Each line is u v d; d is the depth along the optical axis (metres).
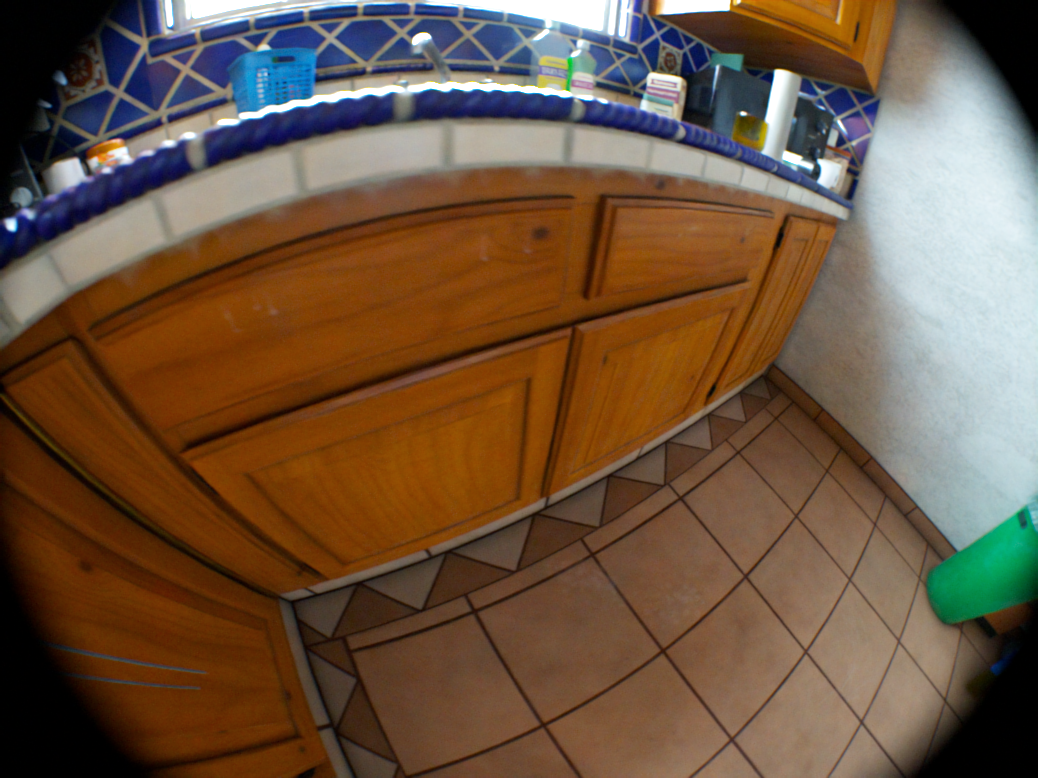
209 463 0.272
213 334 0.212
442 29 0.508
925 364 0.688
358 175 0.200
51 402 0.116
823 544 0.778
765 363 1.199
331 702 0.445
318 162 0.177
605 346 0.516
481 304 0.356
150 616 0.174
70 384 0.127
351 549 0.528
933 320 0.629
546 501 0.897
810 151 0.693
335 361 0.304
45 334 0.103
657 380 0.692
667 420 0.908
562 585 0.754
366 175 0.203
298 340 0.268
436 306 0.329
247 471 0.311
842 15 0.315
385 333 0.317
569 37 0.638
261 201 0.170
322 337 0.281
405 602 0.682
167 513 0.261
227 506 0.341
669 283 0.514
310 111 0.147
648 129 0.282
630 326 0.517
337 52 0.442
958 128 0.325
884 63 0.416
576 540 0.853
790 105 0.458
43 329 0.100
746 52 0.715
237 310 0.216
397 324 0.318
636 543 0.844
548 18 0.577
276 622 0.449
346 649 0.559
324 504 0.418
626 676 0.567
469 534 0.794
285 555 0.466
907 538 0.717
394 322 0.315
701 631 0.637
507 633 0.652
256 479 0.332
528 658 0.605
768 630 0.605
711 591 0.720
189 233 0.149
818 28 0.374
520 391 0.489
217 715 0.171
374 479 0.441
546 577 0.771
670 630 0.649
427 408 0.409
